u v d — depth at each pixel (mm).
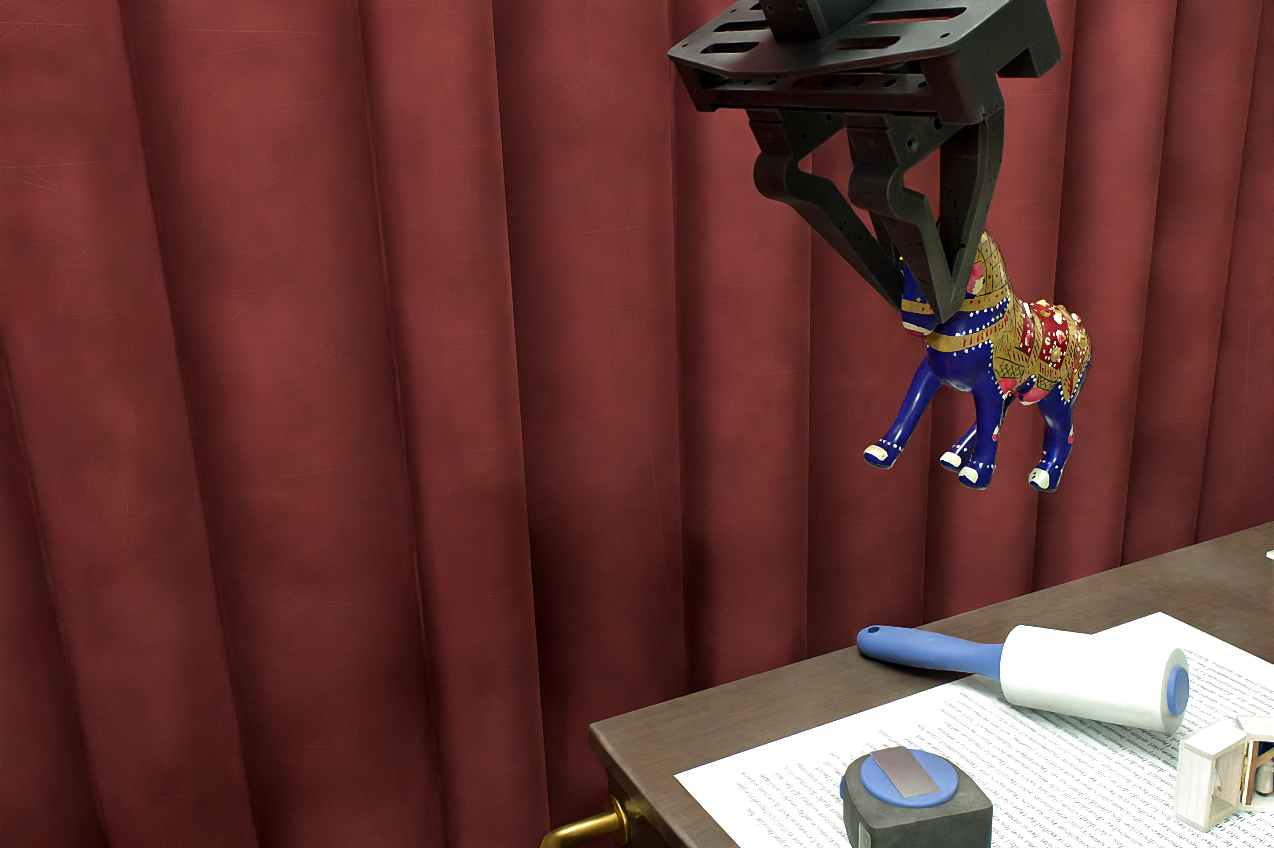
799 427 906
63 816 767
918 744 740
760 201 840
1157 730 703
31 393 691
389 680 835
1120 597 921
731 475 916
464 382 770
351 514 783
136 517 705
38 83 621
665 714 787
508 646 832
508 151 806
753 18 418
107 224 660
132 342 684
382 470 801
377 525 801
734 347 881
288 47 686
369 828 852
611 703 921
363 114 765
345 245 741
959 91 321
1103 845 640
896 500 1000
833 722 768
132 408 690
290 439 751
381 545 808
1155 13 945
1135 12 946
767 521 918
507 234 783
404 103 727
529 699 859
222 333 732
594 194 797
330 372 750
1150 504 1148
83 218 649
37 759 740
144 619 723
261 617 797
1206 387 1121
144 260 693
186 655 749
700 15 822
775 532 922
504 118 800
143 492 704
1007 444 1015
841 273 930
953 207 399
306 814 842
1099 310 1025
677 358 926
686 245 890
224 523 791
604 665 910
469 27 705
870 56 333
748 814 679
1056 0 901
